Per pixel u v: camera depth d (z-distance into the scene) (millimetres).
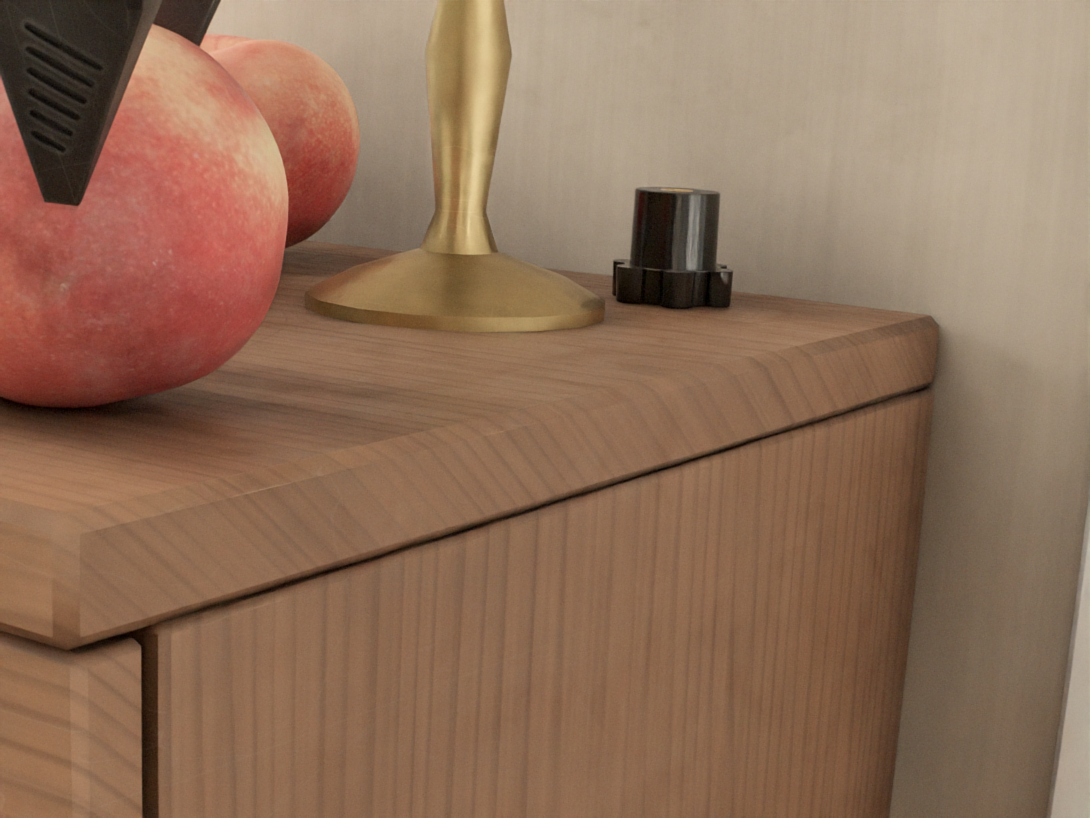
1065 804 572
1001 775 599
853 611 565
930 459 597
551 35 647
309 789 357
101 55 315
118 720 313
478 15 520
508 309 511
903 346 564
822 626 547
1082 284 563
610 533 436
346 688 362
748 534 497
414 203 688
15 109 322
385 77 686
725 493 482
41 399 365
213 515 323
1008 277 575
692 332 525
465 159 529
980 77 570
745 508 493
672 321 544
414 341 485
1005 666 594
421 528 374
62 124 324
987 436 586
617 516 438
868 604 574
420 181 685
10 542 302
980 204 576
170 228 347
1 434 352
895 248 593
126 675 313
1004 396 581
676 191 575
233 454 346
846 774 583
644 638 458
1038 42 558
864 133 592
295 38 705
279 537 338
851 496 549
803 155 605
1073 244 562
